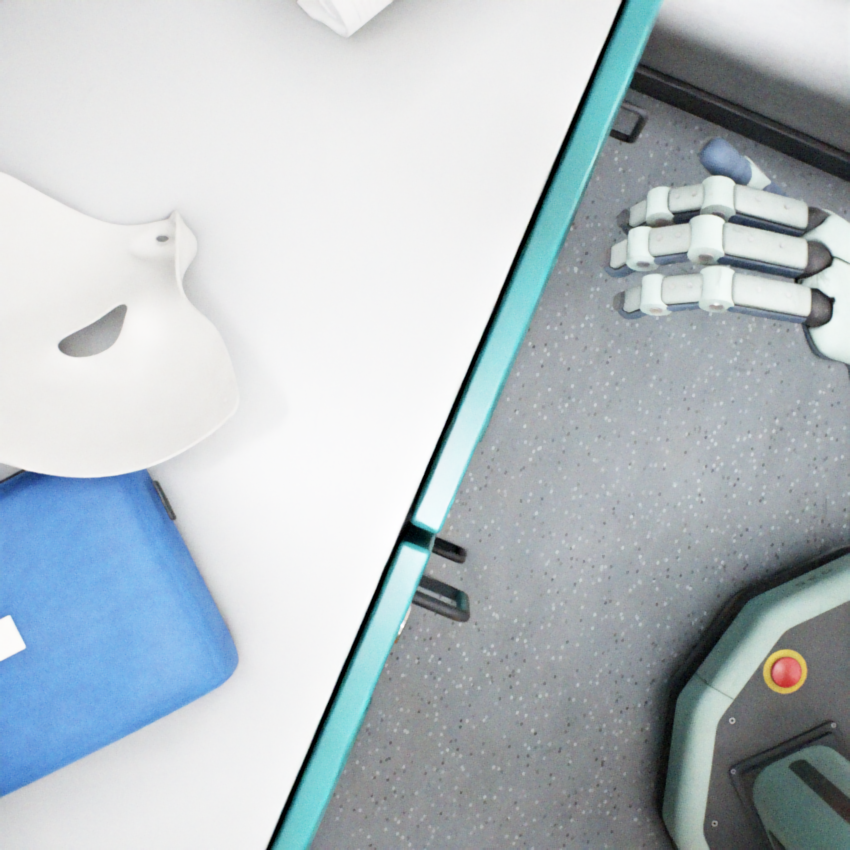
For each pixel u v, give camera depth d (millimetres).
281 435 684
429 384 683
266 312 686
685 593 1772
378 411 684
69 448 630
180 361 644
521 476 1780
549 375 1781
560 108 684
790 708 1524
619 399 1779
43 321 668
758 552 1771
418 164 685
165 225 681
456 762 1775
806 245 520
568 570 1776
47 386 651
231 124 688
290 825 693
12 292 671
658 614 1773
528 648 1776
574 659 1774
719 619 1682
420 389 683
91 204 689
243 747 682
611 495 1777
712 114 1744
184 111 688
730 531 1773
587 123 696
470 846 1773
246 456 685
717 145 528
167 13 689
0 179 676
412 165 685
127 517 632
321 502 683
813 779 1387
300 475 684
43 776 641
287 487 684
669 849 1767
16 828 684
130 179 688
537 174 684
